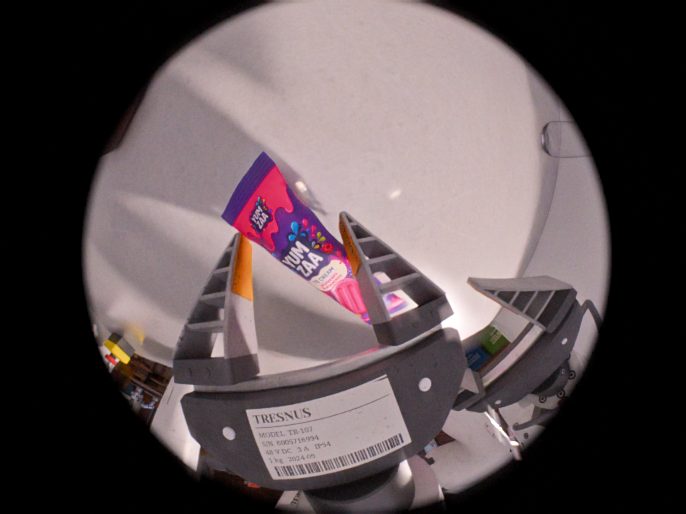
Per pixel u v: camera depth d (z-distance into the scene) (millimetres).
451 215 138
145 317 107
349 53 55
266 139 78
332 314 164
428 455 108
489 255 193
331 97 73
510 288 59
